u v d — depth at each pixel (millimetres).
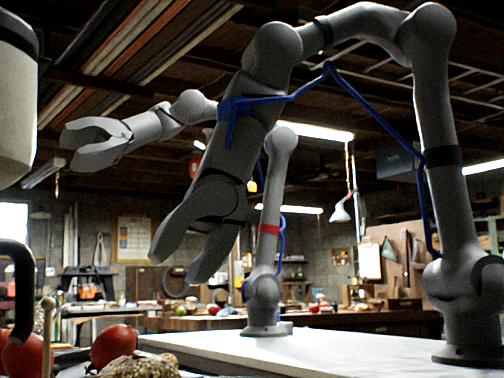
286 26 732
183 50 2942
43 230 7590
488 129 5964
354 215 8826
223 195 669
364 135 6039
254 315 1240
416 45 785
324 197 9064
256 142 707
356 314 3818
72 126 1137
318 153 6664
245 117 702
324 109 5130
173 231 650
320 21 765
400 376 630
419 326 4200
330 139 5956
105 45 2906
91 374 805
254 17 3257
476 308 719
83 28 2731
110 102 3697
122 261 8086
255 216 9440
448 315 758
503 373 655
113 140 1153
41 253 7532
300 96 4795
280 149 1304
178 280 8491
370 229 4847
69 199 7835
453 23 792
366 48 3714
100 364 785
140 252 8250
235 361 894
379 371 670
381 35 809
